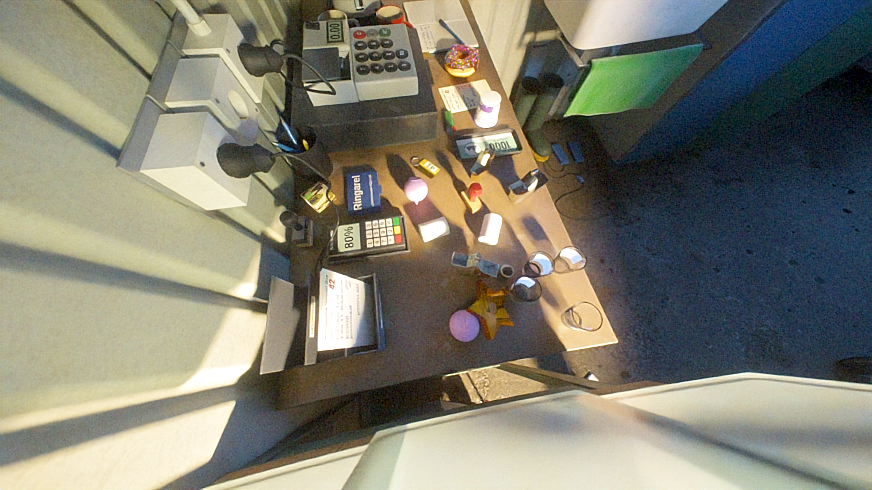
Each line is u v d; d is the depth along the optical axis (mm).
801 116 1735
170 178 284
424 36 857
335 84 559
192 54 360
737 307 1226
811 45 1010
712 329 1184
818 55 1060
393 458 295
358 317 429
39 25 225
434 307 490
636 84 1006
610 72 936
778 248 1351
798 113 1746
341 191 605
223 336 342
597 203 1465
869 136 1655
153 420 255
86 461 209
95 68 255
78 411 216
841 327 1197
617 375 1101
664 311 1214
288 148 534
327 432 605
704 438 1020
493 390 1071
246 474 297
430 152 659
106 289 231
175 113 323
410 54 608
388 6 776
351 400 709
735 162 1584
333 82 555
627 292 1249
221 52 362
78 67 243
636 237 1374
